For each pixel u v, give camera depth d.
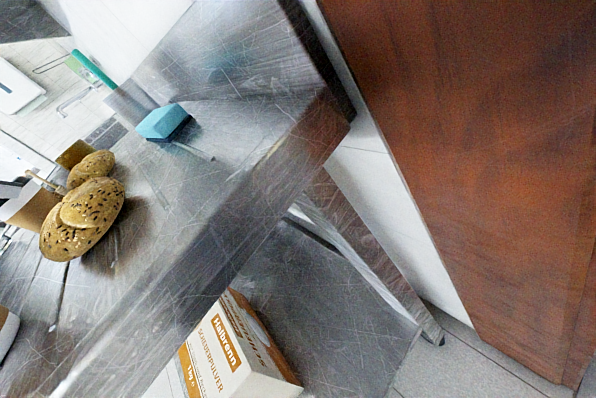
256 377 0.333
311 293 0.497
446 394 0.405
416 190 0.188
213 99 0.306
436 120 0.125
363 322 0.414
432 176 0.162
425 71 0.109
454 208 0.175
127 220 0.192
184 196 0.163
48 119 1.347
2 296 0.242
